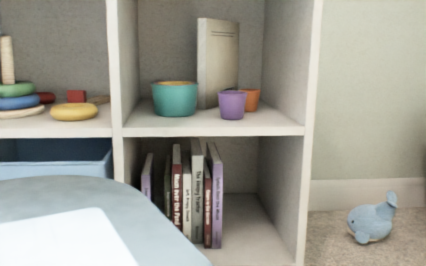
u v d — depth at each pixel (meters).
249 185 1.062
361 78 1.048
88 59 0.946
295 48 0.715
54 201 0.415
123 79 0.662
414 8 1.016
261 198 1.008
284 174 0.793
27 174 0.661
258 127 0.658
